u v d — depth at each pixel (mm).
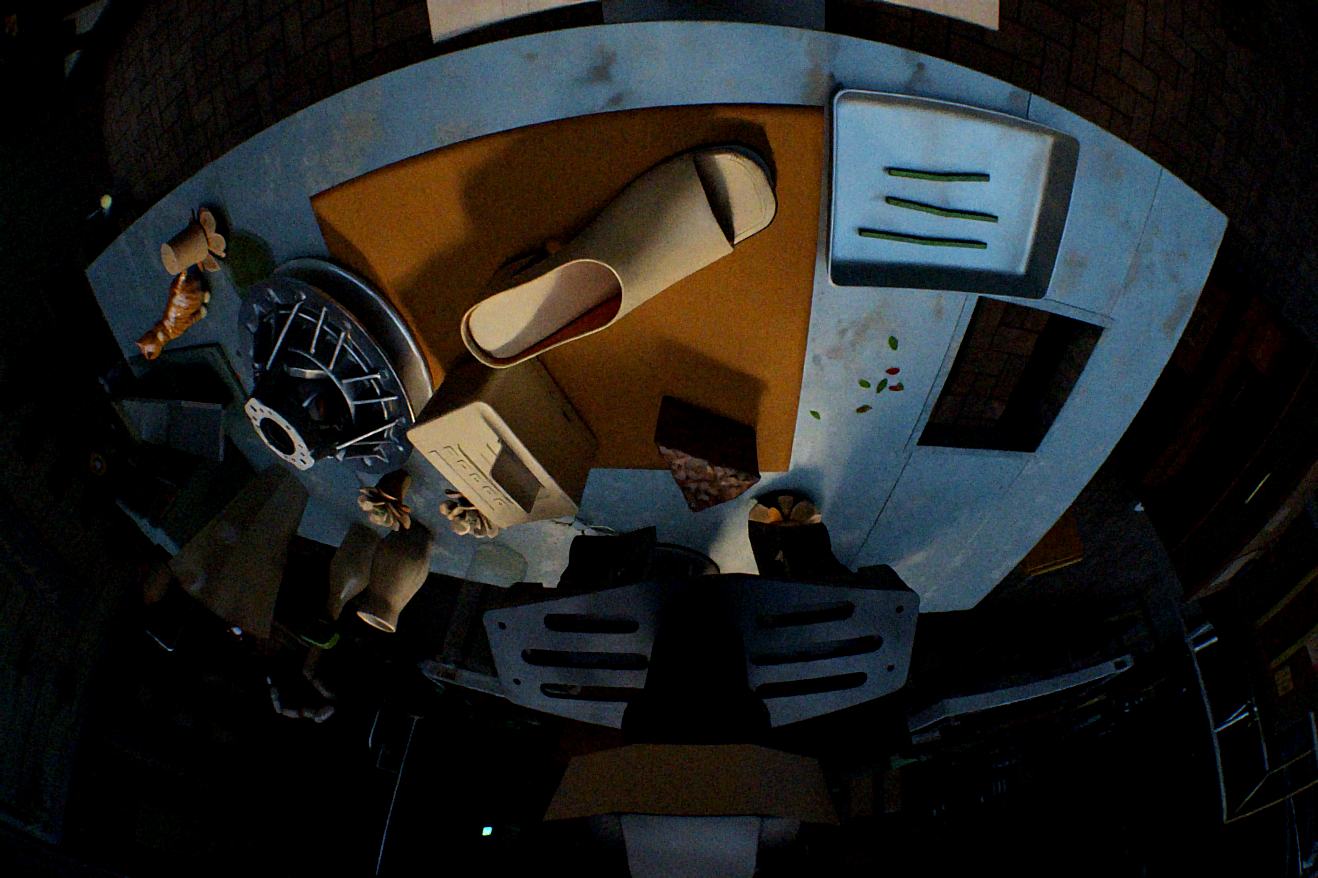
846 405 410
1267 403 508
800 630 129
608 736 415
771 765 74
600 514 571
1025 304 305
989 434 445
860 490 492
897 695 460
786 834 72
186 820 897
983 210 260
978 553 572
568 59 229
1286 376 420
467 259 341
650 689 97
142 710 979
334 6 647
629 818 65
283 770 2083
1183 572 746
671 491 523
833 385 396
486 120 259
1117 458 1168
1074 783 6749
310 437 351
